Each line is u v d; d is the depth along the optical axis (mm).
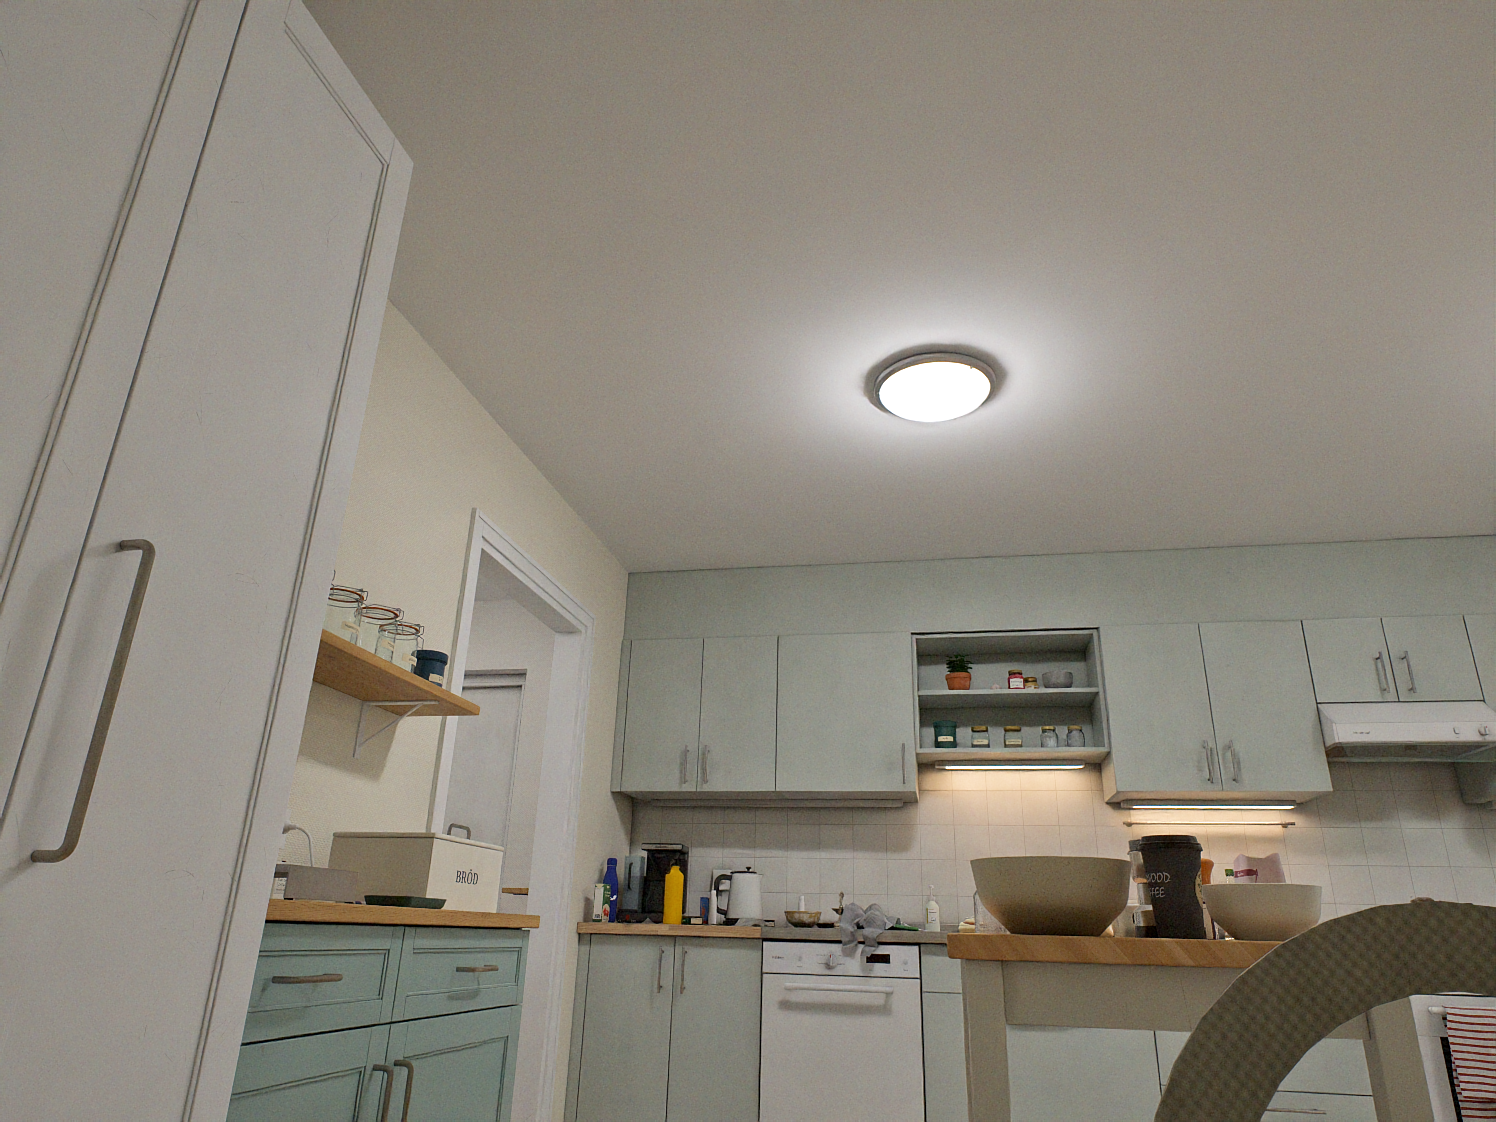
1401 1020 1381
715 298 2657
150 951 1053
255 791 1220
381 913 1733
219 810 1163
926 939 3588
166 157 1118
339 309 1447
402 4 1835
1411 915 255
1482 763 3799
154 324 1090
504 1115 2208
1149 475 3585
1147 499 3778
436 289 2653
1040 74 1944
